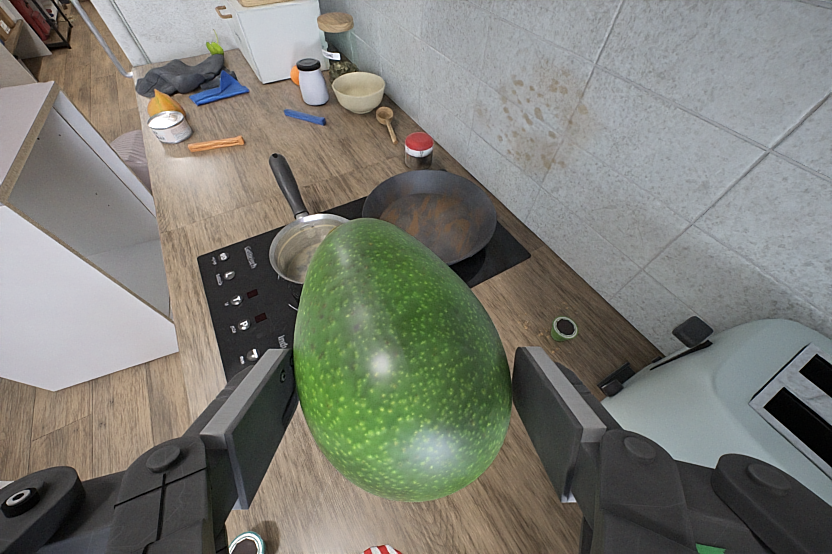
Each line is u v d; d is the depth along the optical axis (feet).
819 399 0.801
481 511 1.147
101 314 3.443
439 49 1.990
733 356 0.868
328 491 1.172
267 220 1.964
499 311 1.625
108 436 3.870
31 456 3.733
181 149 2.369
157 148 2.370
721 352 0.895
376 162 2.324
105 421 3.965
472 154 2.139
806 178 0.875
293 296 1.632
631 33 1.087
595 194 1.459
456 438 0.254
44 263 2.768
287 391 0.310
